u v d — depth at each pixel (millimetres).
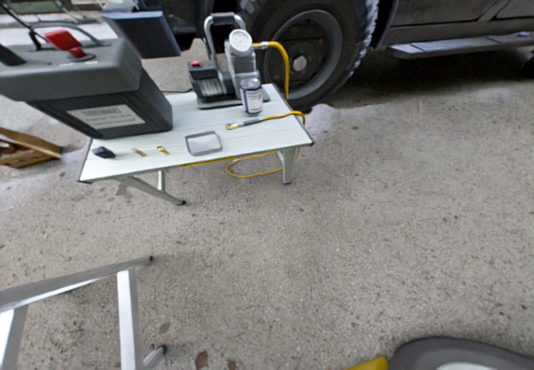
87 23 2357
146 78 393
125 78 302
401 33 900
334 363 521
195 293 620
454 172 945
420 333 564
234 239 731
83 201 827
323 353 536
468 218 793
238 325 572
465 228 766
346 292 627
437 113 1252
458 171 949
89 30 2203
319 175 926
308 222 776
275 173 931
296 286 636
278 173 931
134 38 613
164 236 736
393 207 822
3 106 1258
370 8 656
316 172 937
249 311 593
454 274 663
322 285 639
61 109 334
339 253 703
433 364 459
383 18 787
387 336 560
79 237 731
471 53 1880
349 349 542
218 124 487
